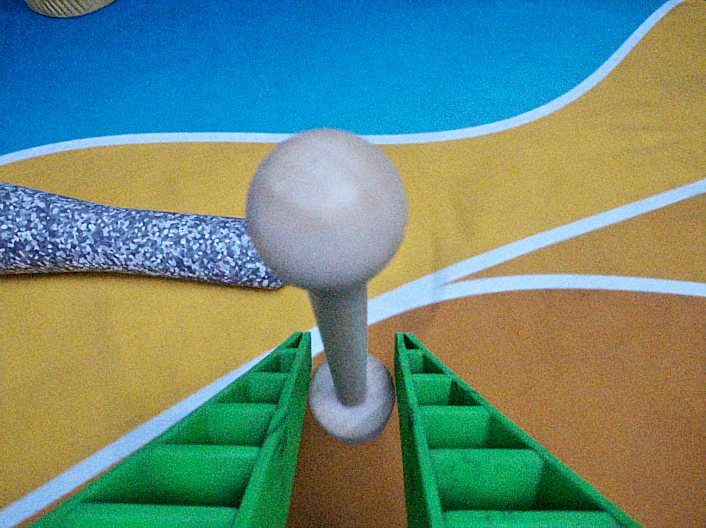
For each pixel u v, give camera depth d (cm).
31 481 16.1
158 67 28.1
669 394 18.6
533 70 29.4
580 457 17.2
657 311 20.6
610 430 17.8
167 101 26.5
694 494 16.7
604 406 18.3
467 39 30.9
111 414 17.4
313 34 30.5
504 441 7.4
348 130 25.9
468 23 31.9
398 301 20.4
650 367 19.2
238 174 23.8
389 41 30.4
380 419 10.4
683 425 18.0
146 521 5.4
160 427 17.2
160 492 6.9
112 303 19.8
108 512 5.5
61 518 5.4
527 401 18.3
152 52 28.9
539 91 28.3
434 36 30.9
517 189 24.1
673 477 17.0
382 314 20.0
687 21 33.4
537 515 5.4
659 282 21.4
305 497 16.2
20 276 20.3
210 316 19.6
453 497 6.8
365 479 16.6
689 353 19.6
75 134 24.9
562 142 26.1
